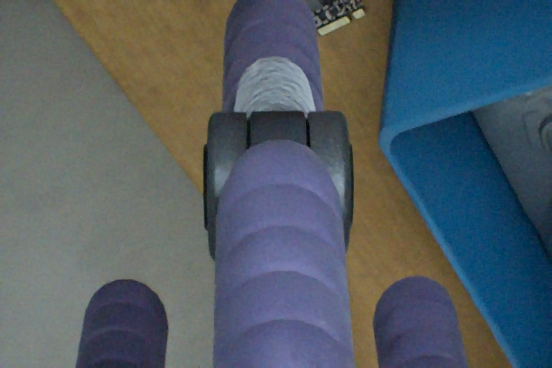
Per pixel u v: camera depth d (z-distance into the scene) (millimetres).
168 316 903
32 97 1133
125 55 390
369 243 430
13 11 1223
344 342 129
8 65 1181
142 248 953
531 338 385
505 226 382
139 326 209
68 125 1082
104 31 385
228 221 141
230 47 190
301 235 135
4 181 1094
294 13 191
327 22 367
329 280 133
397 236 426
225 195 145
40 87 1134
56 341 955
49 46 1159
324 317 128
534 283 395
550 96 362
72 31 1150
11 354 976
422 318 210
